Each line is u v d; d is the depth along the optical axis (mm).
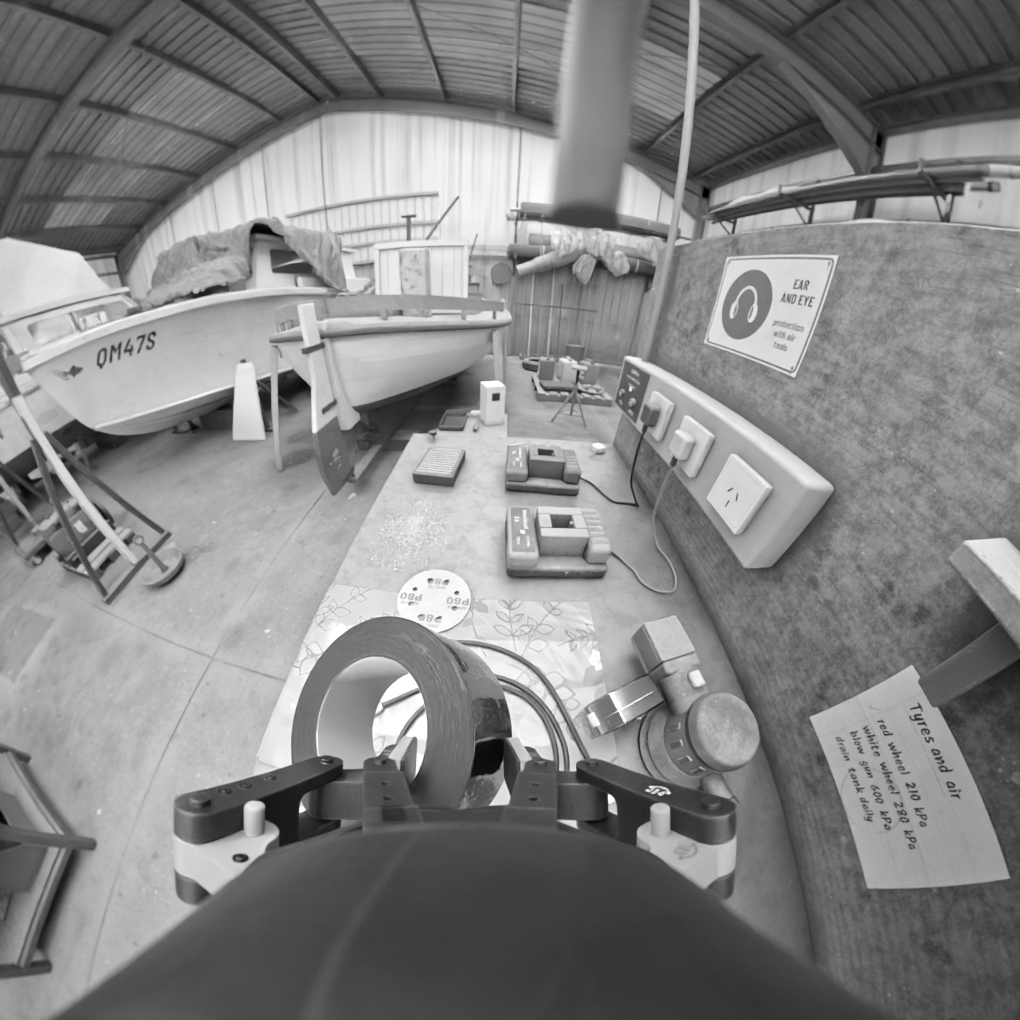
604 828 62
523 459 727
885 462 170
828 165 1407
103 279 3877
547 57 1828
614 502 693
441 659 129
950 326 83
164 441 2960
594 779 72
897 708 116
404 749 98
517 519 547
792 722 229
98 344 1227
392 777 63
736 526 329
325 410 1547
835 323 206
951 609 93
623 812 58
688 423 443
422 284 1654
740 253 330
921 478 132
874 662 155
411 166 4059
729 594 399
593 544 490
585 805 71
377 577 500
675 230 465
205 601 1277
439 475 713
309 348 1308
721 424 375
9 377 459
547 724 315
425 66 2220
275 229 2148
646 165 3653
